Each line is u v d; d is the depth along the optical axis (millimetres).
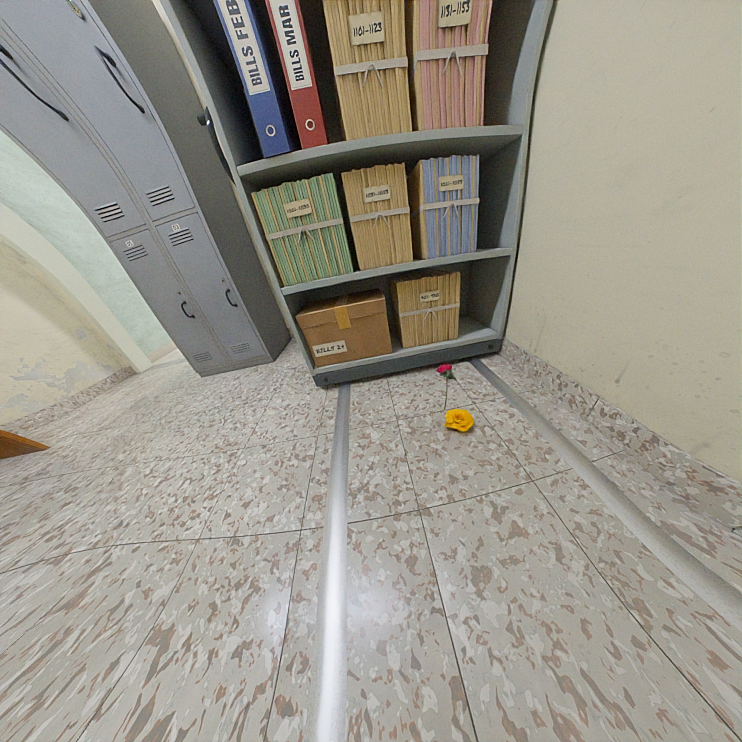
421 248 692
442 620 276
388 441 619
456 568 334
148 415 979
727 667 214
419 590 315
